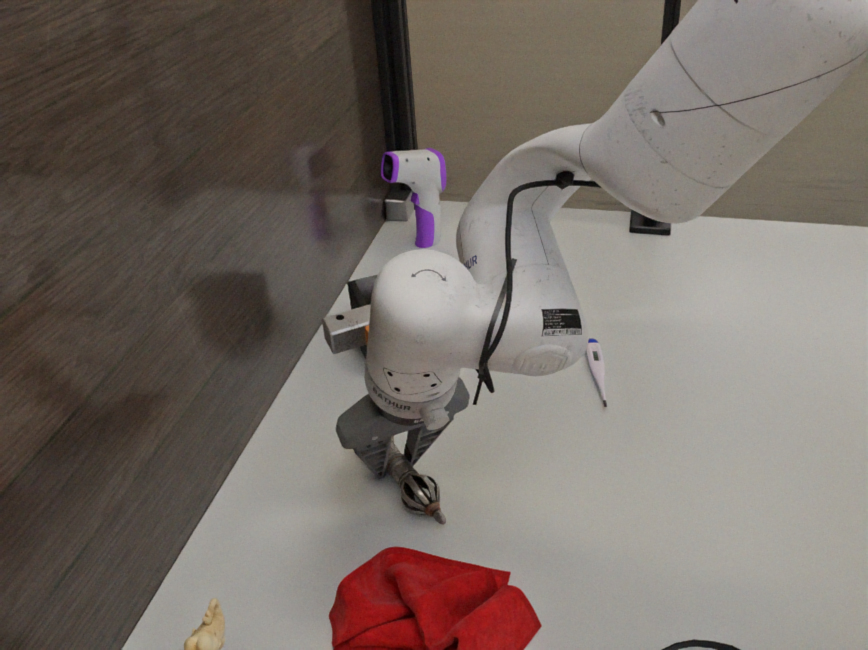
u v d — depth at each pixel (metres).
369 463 0.746
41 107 0.516
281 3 0.836
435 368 0.563
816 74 0.380
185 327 0.714
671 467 0.789
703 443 0.813
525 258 0.556
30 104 0.506
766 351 0.928
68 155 0.545
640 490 0.767
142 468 0.668
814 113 2.158
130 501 0.655
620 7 2.127
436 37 2.300
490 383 0.562
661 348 0.946
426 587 0.676
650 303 1.024
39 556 0.553
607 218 1.216
